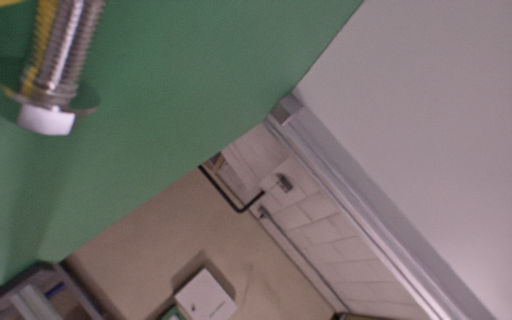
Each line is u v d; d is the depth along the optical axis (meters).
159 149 0.272
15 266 0.261
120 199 0.318
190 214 2.658
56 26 0.081
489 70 0.295
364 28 0.357
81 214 0.270
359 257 2.034
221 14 0.159
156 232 2.492
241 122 0.426
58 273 1.845
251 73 0.276
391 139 0.419
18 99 0.082
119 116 0.173
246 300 2.556
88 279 2.190
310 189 1.980
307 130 0.529
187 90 0.209
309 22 0.271
